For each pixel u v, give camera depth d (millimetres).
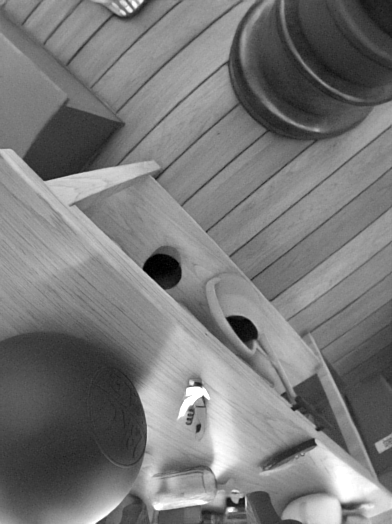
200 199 1063
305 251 1136
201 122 935
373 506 508
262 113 771
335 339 1338
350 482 452
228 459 398
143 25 776
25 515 147
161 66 847
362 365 1414
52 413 176
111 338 295
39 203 232
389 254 1119
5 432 156
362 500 508
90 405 197
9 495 144
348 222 1070
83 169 1007
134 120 936
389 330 1303
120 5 644
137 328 287
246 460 399
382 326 1293
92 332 293
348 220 1066
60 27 768
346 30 325
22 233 245
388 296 1214
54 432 170
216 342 407
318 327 1305
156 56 829
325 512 413
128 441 211
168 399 335
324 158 965
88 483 172
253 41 646
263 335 923
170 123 940
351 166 969
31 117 485
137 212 854
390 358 1391
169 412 347
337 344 1348
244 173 1011
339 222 1073
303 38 440
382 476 991
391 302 1228
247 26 630
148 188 820
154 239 891
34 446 159
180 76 861
